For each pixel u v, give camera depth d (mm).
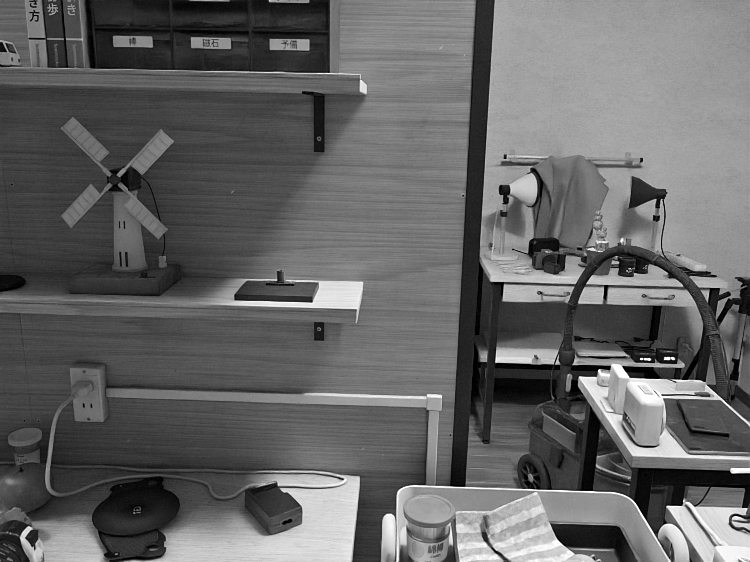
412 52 977
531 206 2839
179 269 1044
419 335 1084
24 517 962
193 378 1114
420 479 1148
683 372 3277
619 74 2945
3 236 1064
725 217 3085
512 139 3027
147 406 1129
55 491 1077
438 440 1129
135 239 990
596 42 2915
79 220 1054
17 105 1013
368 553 1187
